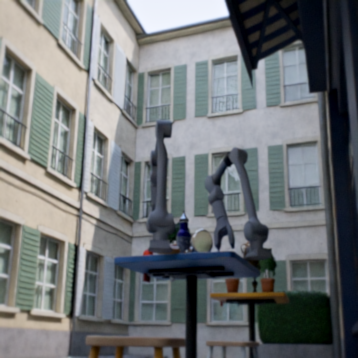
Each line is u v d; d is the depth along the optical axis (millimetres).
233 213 14401
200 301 14113
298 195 13875
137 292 14921
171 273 2274
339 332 4752
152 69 16783
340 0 3007
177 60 16544
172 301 14416
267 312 5090
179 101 16055
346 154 4606
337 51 4077
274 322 5033
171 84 16355
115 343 1538
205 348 13784
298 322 4947
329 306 4902
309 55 4327
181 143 15695
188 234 2294
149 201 15525
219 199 2336
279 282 13460
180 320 14197
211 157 15192
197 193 14993
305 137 14244
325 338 4831
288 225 13763
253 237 2032
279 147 14419
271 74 15100
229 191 14856
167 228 1931
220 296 3471
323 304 4918
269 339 5020
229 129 15213
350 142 3918
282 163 14277
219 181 2388
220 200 2333
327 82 4699
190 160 15429
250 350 3576
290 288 13334
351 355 4164
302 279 13448
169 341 1537
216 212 2310
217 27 16224
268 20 4608
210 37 16302
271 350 4977
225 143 15143
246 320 13543
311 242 13469
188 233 2295
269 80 15073
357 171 2474
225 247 14312
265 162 14524
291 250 13609
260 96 15115
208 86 15828
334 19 3789
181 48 16607
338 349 4707
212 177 2386
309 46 4197
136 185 15832
